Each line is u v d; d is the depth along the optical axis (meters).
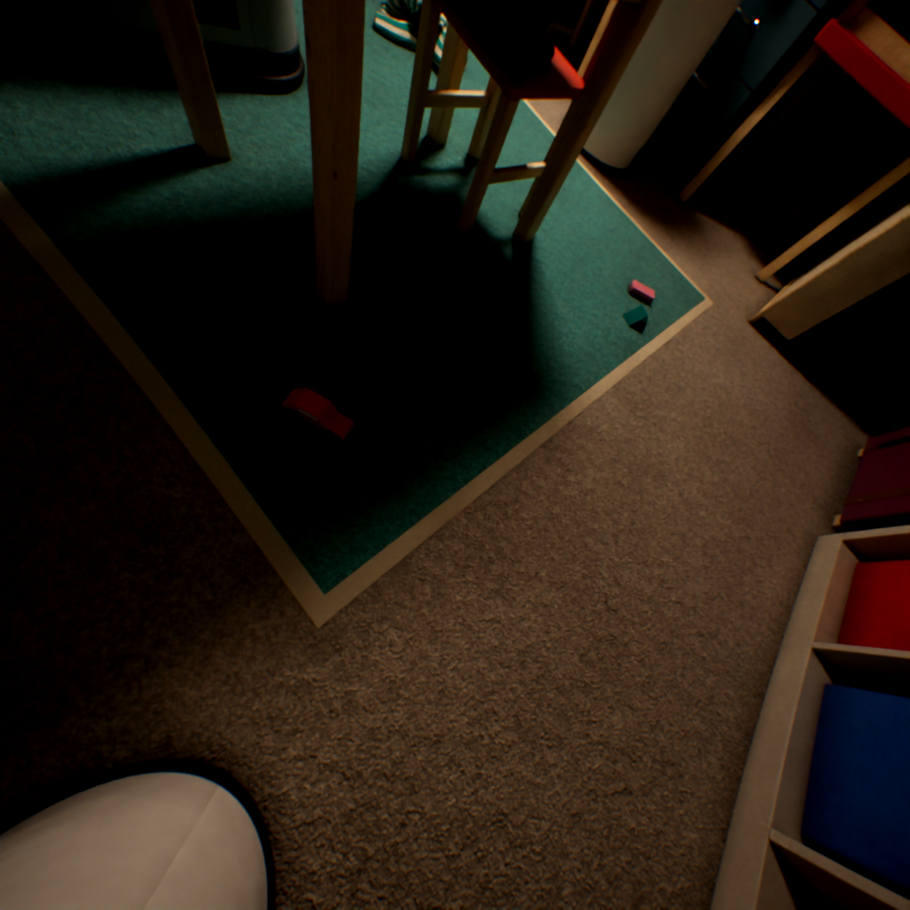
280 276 0.689
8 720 0.382
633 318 1.030
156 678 0.423
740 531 0.864
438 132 1.018
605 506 0.752
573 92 0.781
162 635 0.438
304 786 0.430
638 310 1.027
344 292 0.688
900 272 1.044
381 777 0.456
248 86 0.845
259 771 0.422
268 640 0.469
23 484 0.452
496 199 1.051
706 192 1.651
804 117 1.589
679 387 1.010
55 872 0.253
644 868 0.522
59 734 0.388
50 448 0.473
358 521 0.562
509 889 0.462
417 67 0.809
